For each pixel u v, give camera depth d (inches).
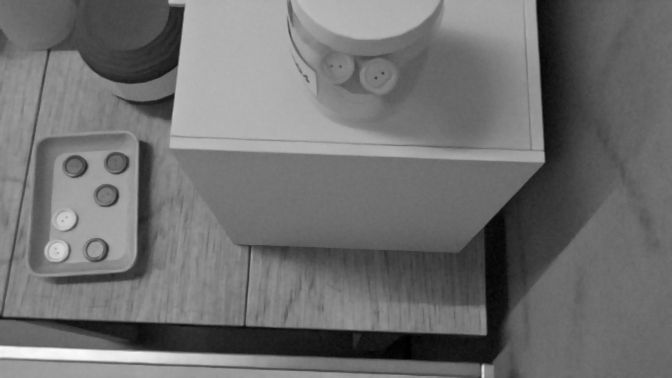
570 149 15.20
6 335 46.59
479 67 12.41
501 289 20.96
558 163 15.99
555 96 16.40
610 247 12.78
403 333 19.42
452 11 12.74
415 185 13.47
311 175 13.09
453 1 12.81
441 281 19.55
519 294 18.91
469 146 11.96
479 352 23.73
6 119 20.87
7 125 20.81
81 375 17.93
